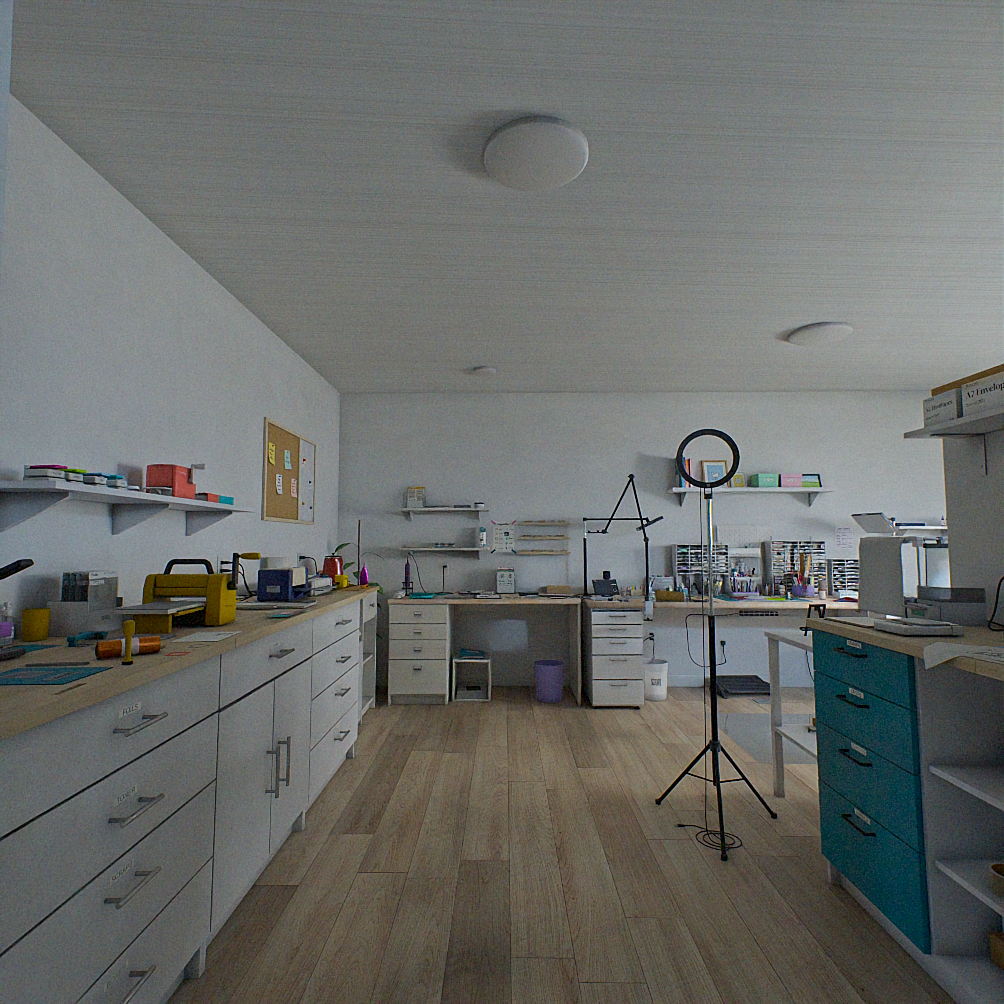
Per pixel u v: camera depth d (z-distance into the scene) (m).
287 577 2.683
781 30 1.471
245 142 1.873
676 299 3.070
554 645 4.818
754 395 4.948
